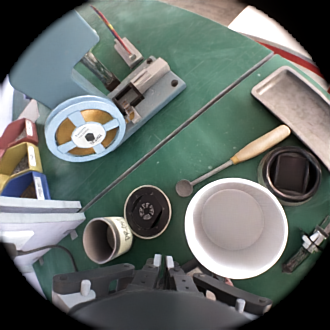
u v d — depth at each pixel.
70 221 0.283
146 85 0.305
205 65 0.294
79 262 0.297
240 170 0.229
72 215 0.291
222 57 0.285
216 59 0.288
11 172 0.454
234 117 0.250
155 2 0.420
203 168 0.250
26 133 0.430
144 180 0.285
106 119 0.241
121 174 0.307
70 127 0.216
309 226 0.179
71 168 0.366
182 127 0.290
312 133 0.199
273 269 0.183
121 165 0.312
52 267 0.323
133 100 0.306
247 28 0.387
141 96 0.302
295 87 0.220
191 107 0.284
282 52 0.360
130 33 0.415
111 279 0.094
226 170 0.237
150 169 0.286
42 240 0.280
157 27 0.378
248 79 0.256
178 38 0.339
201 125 0.269
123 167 0.309
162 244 0.246
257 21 0.380
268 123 0.228
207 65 0.293
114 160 0.322
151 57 0.334
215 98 0.273
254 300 0.075
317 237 0.148
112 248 0.273
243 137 0.238
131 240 0.252
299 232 0.182
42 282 0.327
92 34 0.175
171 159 0.275
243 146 0.235
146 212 0.251
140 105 0.311
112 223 0.232
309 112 0.206
